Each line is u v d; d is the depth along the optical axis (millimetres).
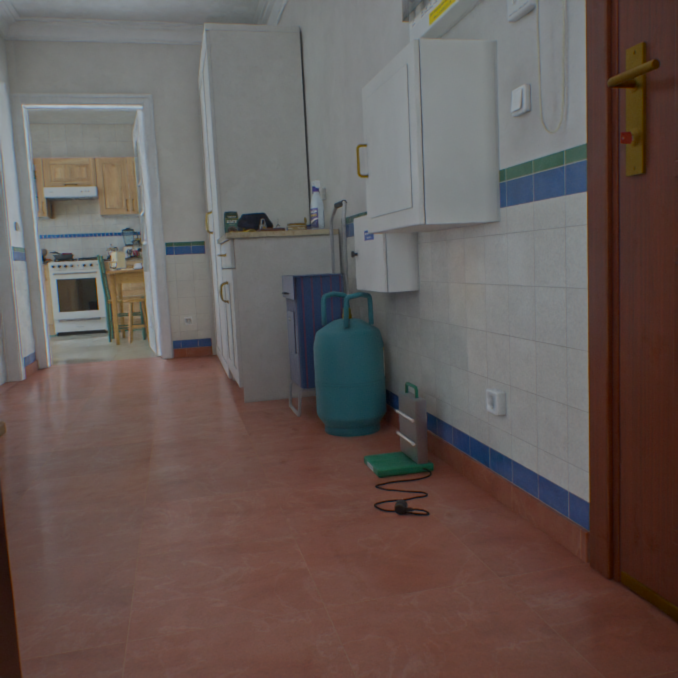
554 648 1221
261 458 2520
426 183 1786
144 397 3861
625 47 1302
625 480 1401
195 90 5376
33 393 4178
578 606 1361
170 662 1237
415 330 2576
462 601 1403
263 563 1629
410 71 1775
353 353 2703
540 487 1742
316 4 3764
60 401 3867
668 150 1211
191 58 5345
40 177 8097
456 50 1770
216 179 4157
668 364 1252
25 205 5152
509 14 1673
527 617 1329
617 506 1431
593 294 1435
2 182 4587
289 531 1817
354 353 2704
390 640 1273
